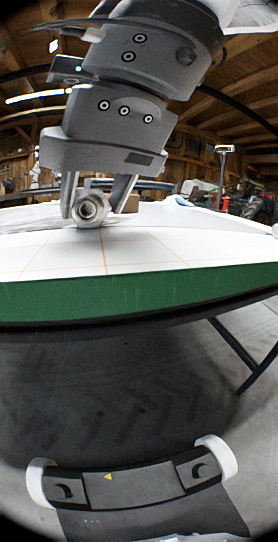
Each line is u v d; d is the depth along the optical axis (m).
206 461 0.213
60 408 0.450
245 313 1.156
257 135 3.883
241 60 0.998
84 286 0.078
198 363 0.756
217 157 5.254
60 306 0.078
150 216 0.274
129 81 0.060
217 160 5.311
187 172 5.122
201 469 0.178
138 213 0.302
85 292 0.080
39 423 0.353
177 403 0.552
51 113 2.523
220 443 0.272
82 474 0.160
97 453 0.313
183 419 0.481
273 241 0.224
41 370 0.589
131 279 0.086
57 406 0.454
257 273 0.125
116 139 0.096
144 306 0.097
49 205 0.477
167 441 0.391
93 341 0.831
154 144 0.115
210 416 0.485
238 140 4.757
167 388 0.622
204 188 4.333
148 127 0.098
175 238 0.156
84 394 0.541
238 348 0.601
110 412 0.488
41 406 0.427
